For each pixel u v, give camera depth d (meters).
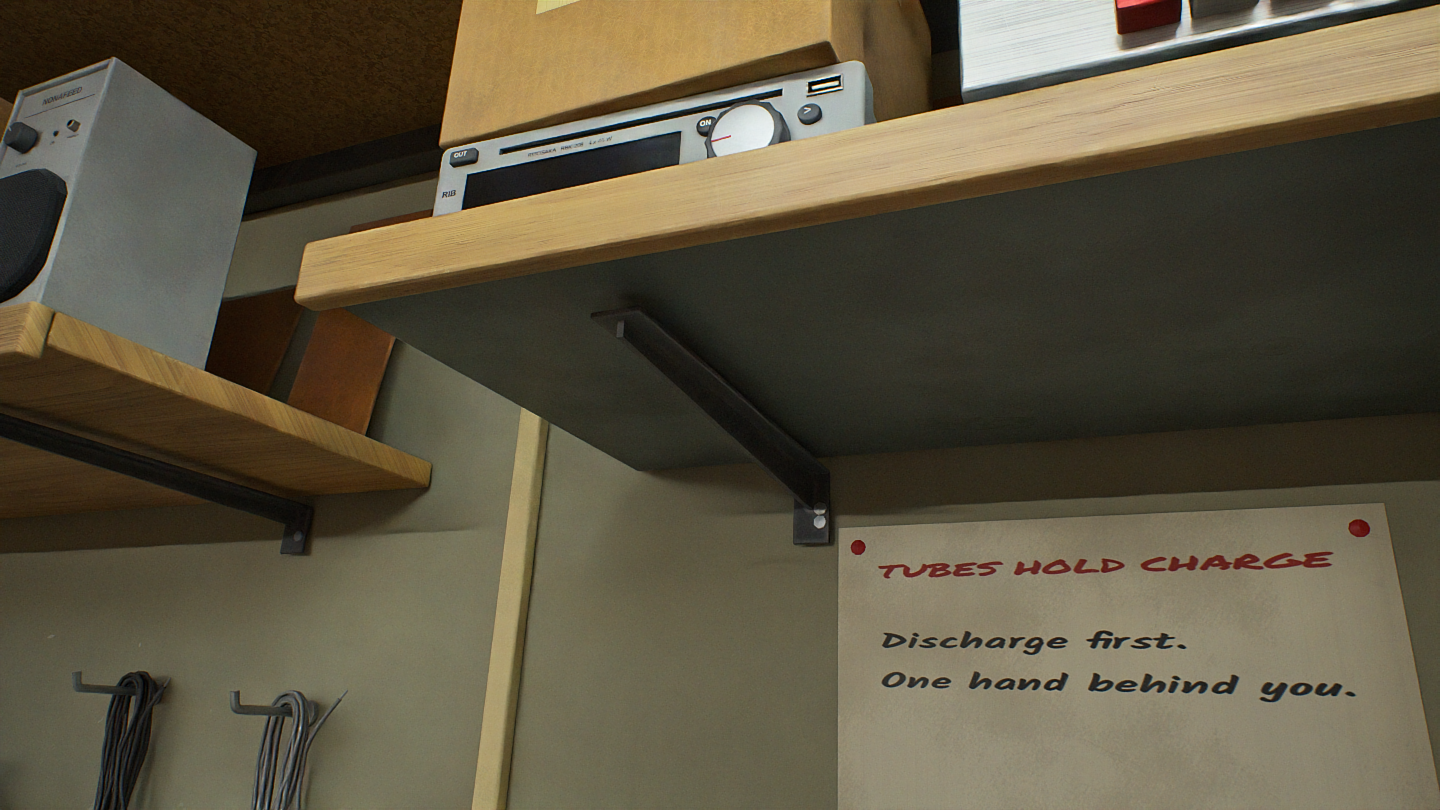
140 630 0.764
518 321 0.402
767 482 0.588
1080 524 0.506
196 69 0.732
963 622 0.513
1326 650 0.445
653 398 0.486
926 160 0.281
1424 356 0.395
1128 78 0.264
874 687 0.520
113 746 0.710
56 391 0.518
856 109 0.343
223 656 0.719
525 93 0.403
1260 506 0.477
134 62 0.727
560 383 0.471
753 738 0.540
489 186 0.403
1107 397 0.456
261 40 0.697
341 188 0.834
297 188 0.837
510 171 0.401
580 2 0.407
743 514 0.587
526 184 0.395
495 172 0.404
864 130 0.293
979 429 0.510
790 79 0.359
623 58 0.385
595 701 0.586
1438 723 0.421
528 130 0.402
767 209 0.298
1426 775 0.415
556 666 0.604
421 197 0.800
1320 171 0.276
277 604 0.715
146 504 0.787
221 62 0.723
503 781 0.586
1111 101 0.264
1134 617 0.481
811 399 0.477
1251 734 0.446
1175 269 0.335
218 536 0.764
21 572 0.848
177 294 0.563
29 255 0.498
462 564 0.659
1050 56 0.291
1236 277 0.338
